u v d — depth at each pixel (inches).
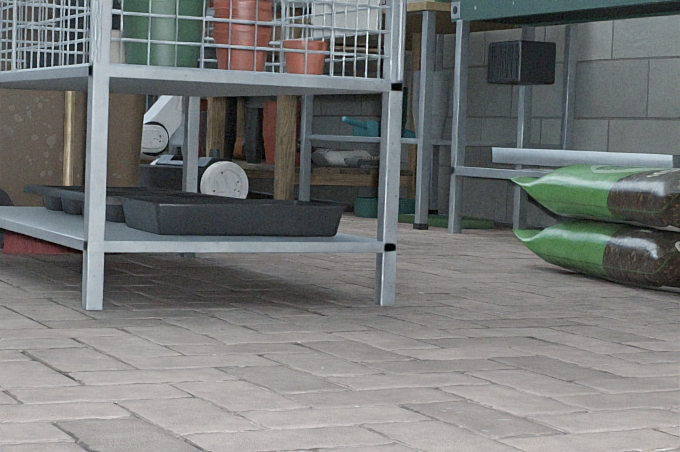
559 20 203.21
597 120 221.78
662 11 183.91
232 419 66.33
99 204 103.59
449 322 105.04
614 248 137.02
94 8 102.65
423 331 99.56
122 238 106.82
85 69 104.34
